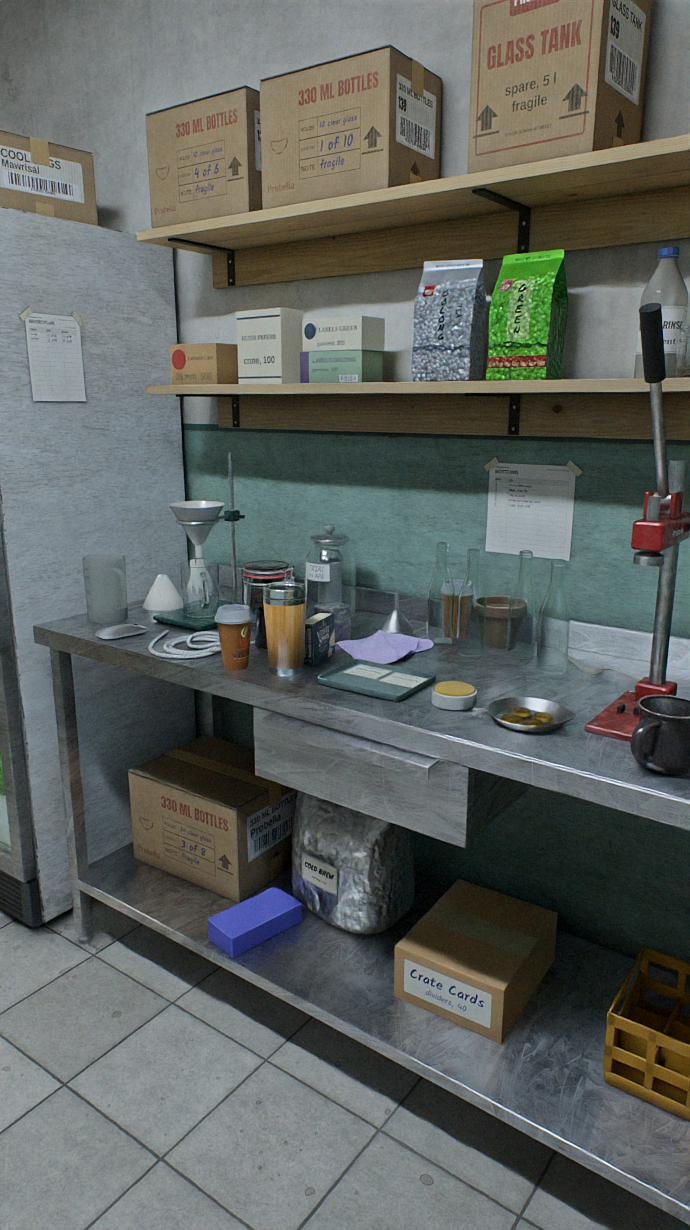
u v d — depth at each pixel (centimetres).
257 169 184.0
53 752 219.7
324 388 179.6
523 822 199.7
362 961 184.6
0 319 190.6
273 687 156.8
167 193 196.7
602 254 163.3
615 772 121.3
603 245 161.3
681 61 149.1
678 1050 142.5
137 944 221.9
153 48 219.6
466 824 136.7
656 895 183.3
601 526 174.0
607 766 123.2
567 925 198.3
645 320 112.9
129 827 245.3
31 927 229.2
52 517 208.9
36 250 195.2
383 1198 152.1
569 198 160.5
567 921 198.0
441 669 167.4
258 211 180.6
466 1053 158.9
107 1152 161.3
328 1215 149.0
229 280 217.6
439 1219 148.4
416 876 217.3
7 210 188.2
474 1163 159.0
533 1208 150.4
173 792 210.8
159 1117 169.0
